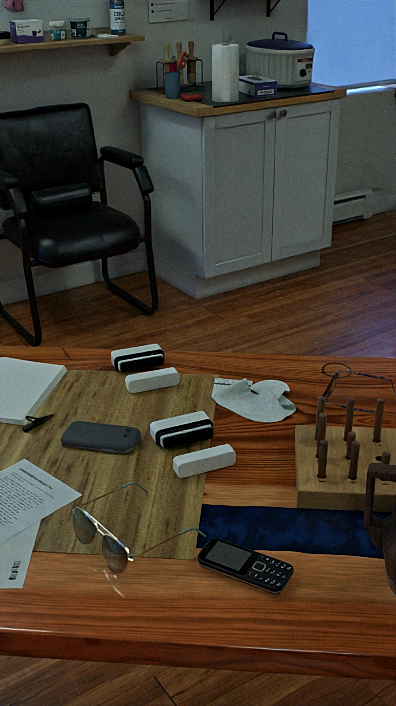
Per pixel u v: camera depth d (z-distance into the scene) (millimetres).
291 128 3645
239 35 3956
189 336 3458
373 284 3956
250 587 1054
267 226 3781
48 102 3543
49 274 3860
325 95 3654
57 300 3827
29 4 3318
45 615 1014
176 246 3838
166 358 1641
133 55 3683
